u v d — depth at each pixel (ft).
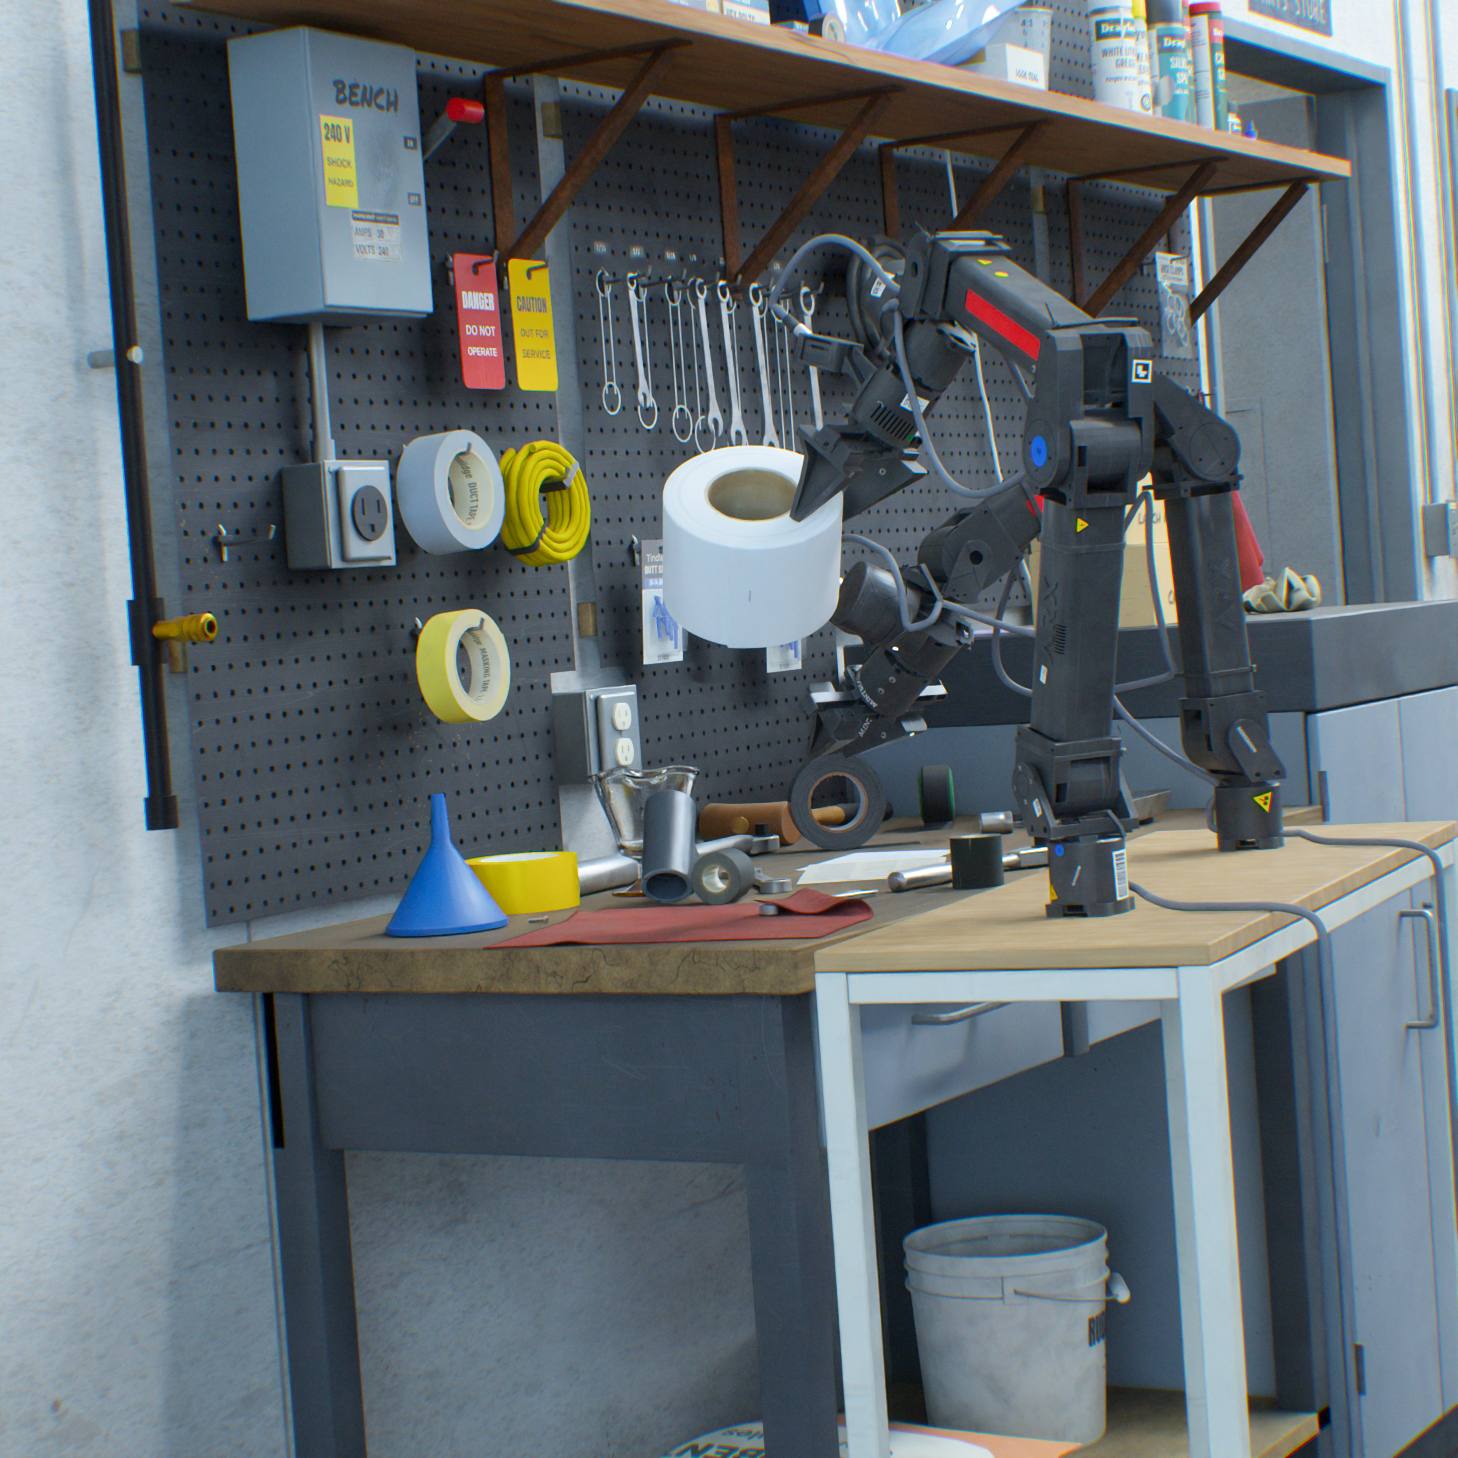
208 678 9.879
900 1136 13.137
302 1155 9.774
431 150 10.424
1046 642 8.134
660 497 12.218
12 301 9.314
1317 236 20.088
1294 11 18.676
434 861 9.857
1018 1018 10.214
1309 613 13.123
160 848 9.771
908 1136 13.124
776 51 11.322
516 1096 9.391
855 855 11.530
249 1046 10.096
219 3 9.730
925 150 14.290
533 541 11.079
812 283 13.332
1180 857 9.569
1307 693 12.363
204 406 9.918
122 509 9.687
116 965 9.577
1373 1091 12.730
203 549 9.884
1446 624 13.757
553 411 11.606
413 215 10.345
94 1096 9.470
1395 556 20.095
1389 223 19.974
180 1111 9.799
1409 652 13.319
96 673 9.556
